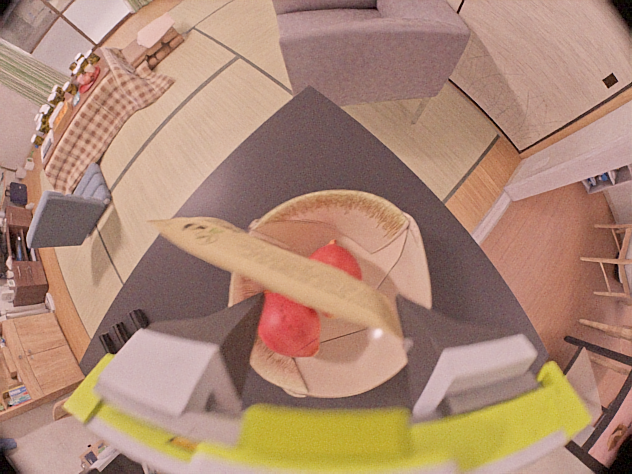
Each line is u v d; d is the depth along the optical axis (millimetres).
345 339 280
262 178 319
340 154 311
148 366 56
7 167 1435
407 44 573
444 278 284
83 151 1285
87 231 1216
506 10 494
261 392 296
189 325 83
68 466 537
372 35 539
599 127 425
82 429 959
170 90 1407
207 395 59
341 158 310
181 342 69
